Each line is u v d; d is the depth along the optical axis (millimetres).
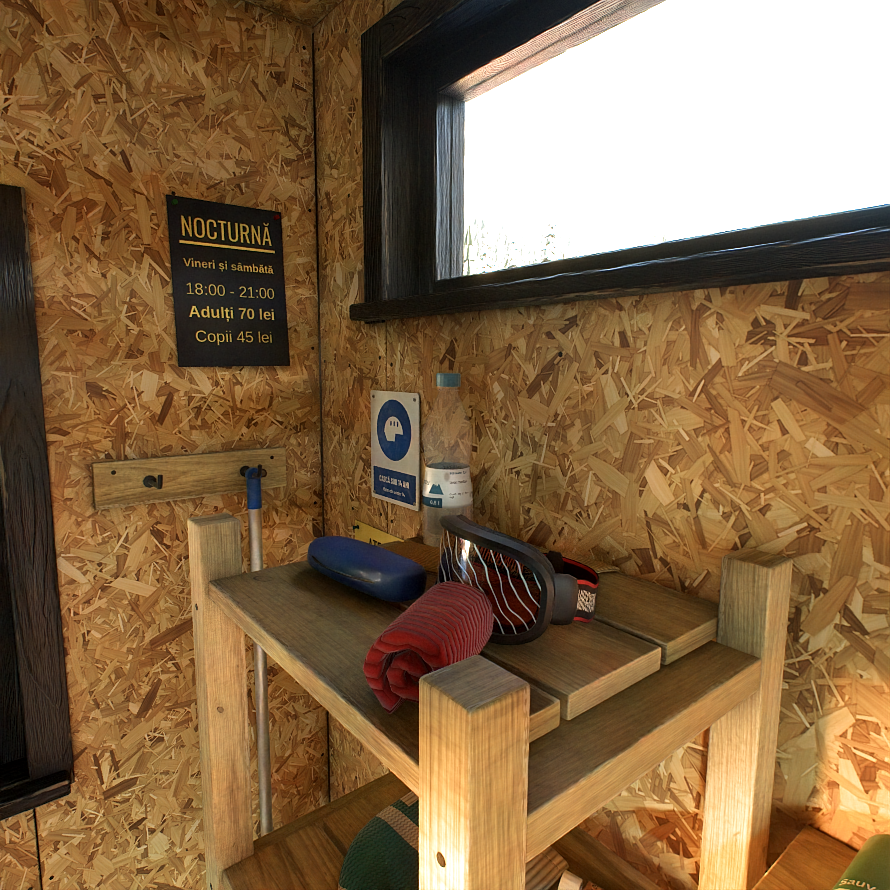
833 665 537
